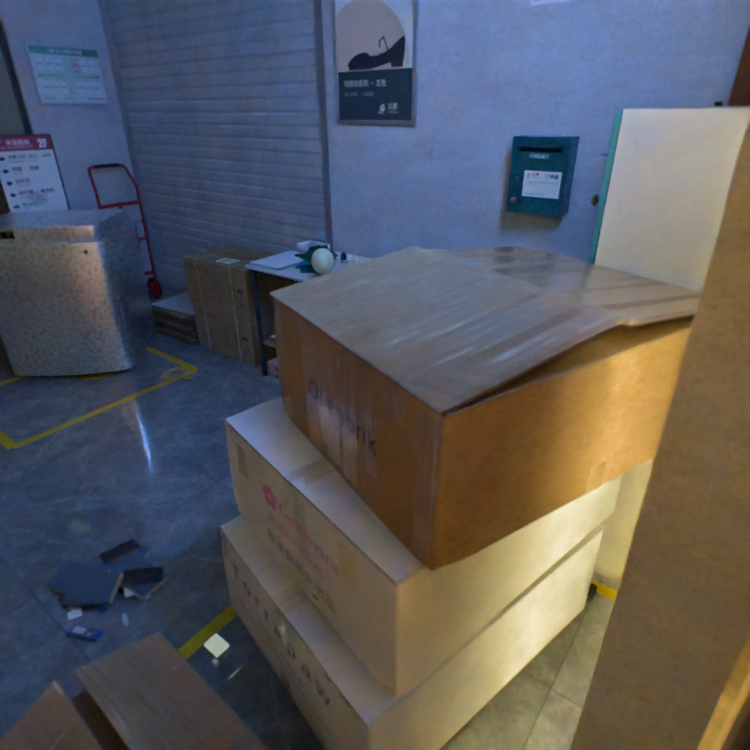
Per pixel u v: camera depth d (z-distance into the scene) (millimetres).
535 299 995
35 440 2767
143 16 3706
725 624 772
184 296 4218
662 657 855
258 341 3492
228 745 1110
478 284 1090
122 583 1852
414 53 2582
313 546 1093
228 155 3683
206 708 1184
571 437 933
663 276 1455
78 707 1209
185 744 1090
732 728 949
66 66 3911
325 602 1137
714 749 1029
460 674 1144
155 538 2127
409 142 2789
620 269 1517
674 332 989
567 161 2242
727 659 789
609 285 1164
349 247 3312
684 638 821
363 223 3175
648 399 1040
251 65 3258
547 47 2230
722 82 1925
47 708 1136
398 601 882
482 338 889
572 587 1428
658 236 1427
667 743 890
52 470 2535
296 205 3454
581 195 2359
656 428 1109
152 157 4244
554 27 2188
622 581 854
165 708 1161
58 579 1905
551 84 2272
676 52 1974
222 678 1602
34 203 3770
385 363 858
